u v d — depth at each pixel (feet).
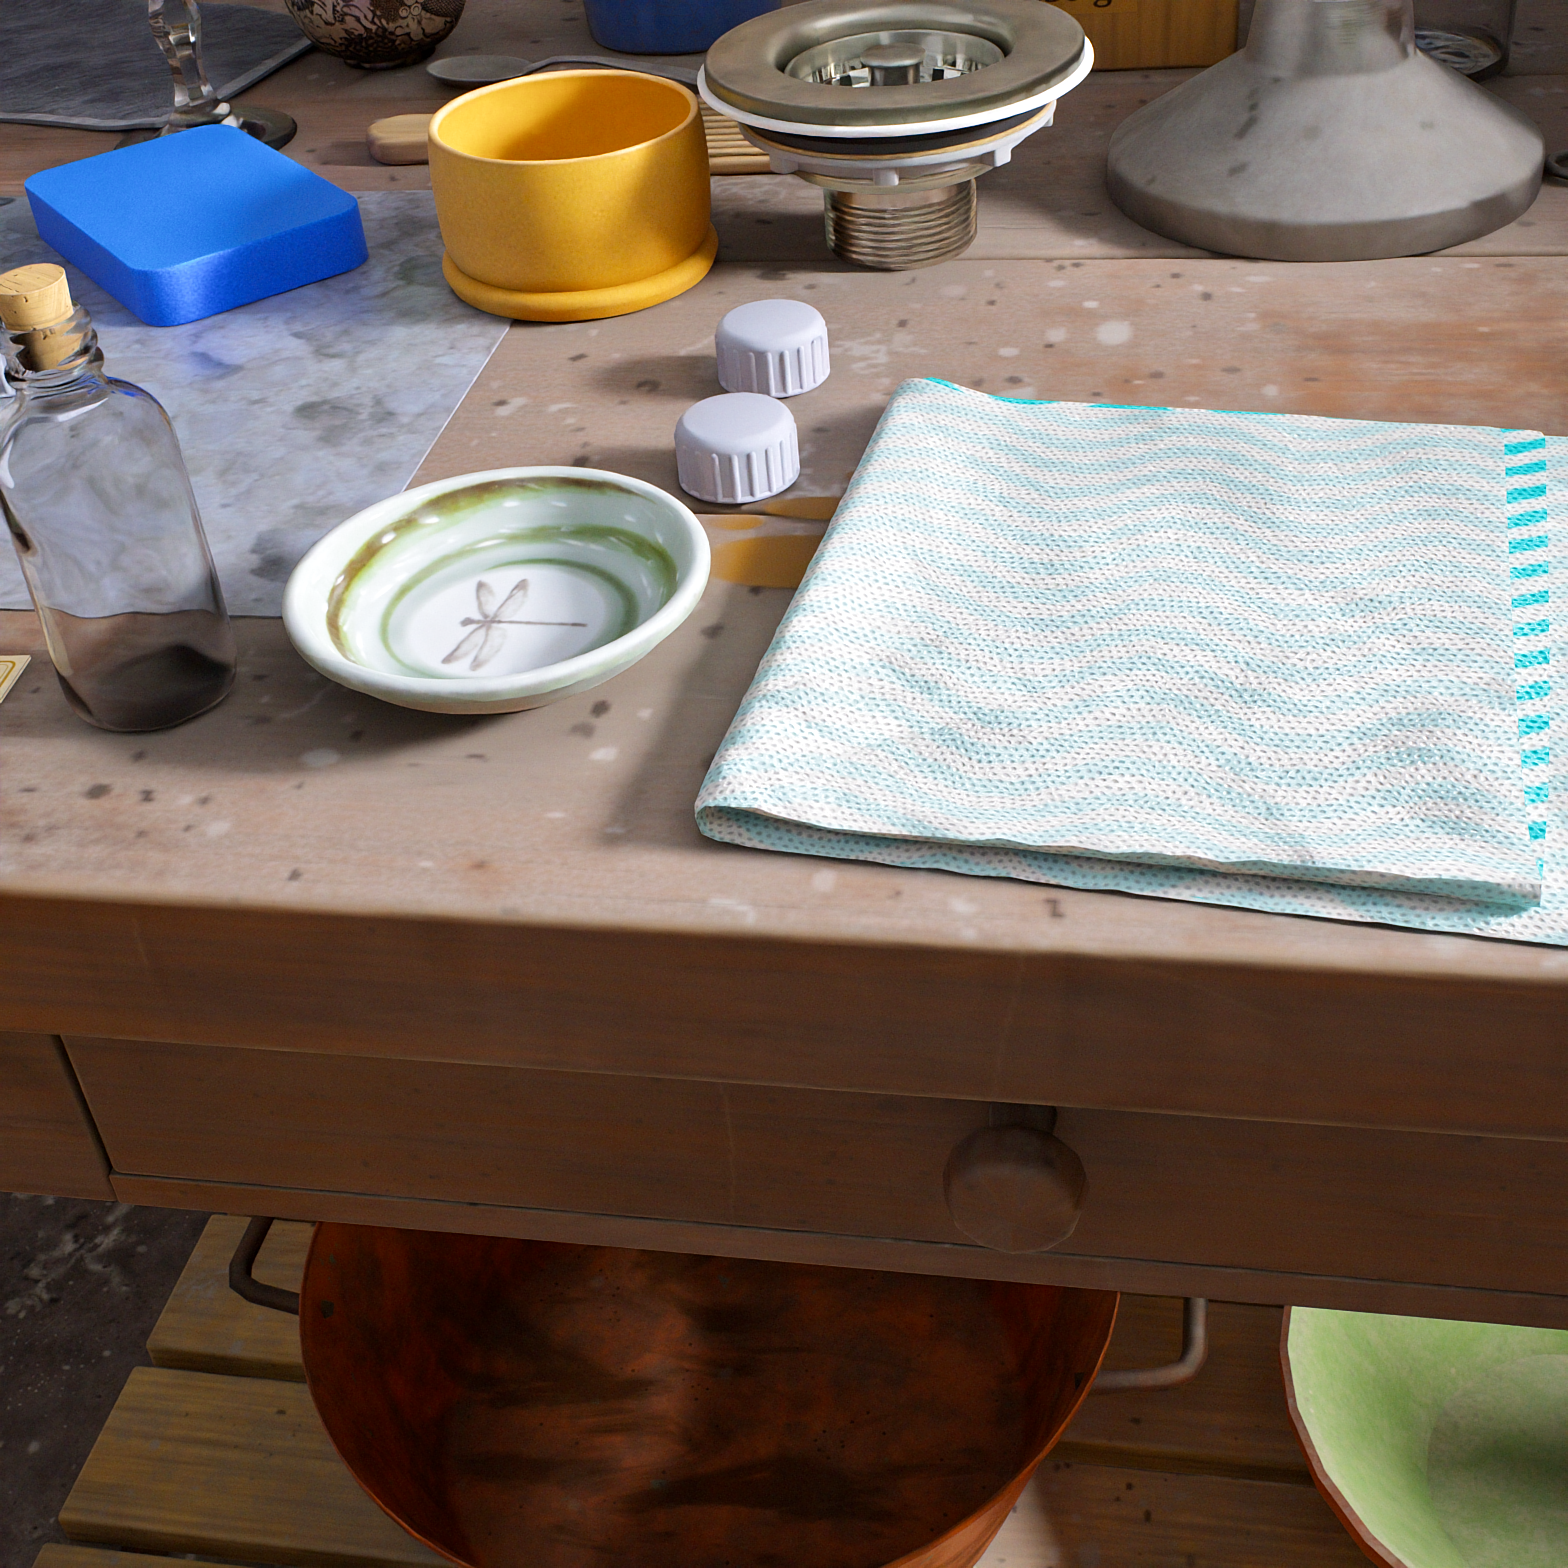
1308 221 1.987
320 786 1.438
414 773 1.441
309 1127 1.747
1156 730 1.385
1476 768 1.324
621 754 1.439
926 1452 3.275
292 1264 3.708
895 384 1.869
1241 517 1.596
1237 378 1.823
